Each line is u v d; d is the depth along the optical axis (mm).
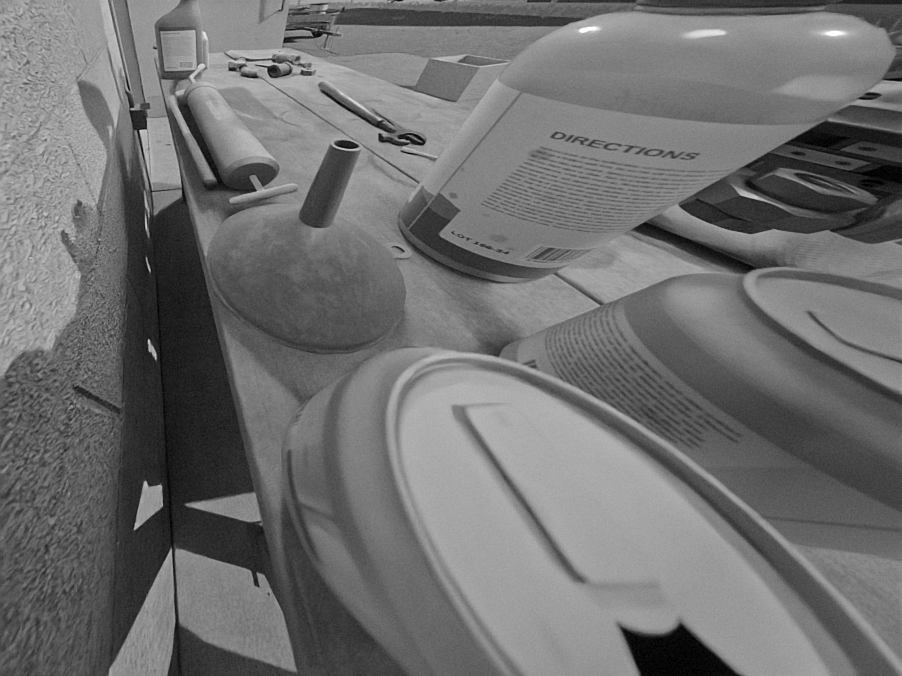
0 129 171
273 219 189
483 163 161
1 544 122
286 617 104
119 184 556
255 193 247
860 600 91
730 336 77
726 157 110
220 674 417
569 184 136
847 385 64
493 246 173
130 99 966
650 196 126
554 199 142
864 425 62
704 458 82
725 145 107
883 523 64
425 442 58
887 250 180
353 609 72
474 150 165
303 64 719
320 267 161
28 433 152
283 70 645
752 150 107
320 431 78
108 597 220
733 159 110
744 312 78
